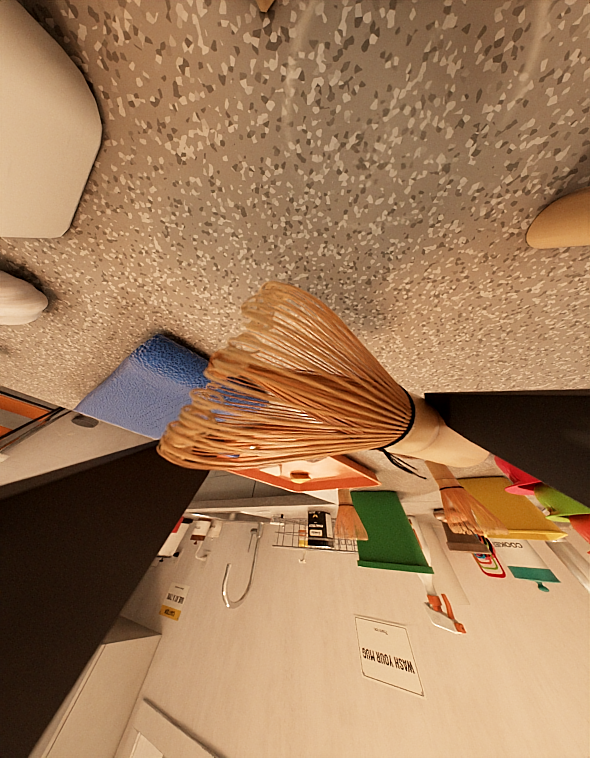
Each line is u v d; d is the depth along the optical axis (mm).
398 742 528
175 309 136
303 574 922
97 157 84
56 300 137
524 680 511
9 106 56
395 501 431
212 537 1225
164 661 928
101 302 136
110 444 1879
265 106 71
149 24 61
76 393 227
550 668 506
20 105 57
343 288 118
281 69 66
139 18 61
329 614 779
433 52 62
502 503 305
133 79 69
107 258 114
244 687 740
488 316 125
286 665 731
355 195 87
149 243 107
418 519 731
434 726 521
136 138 79
